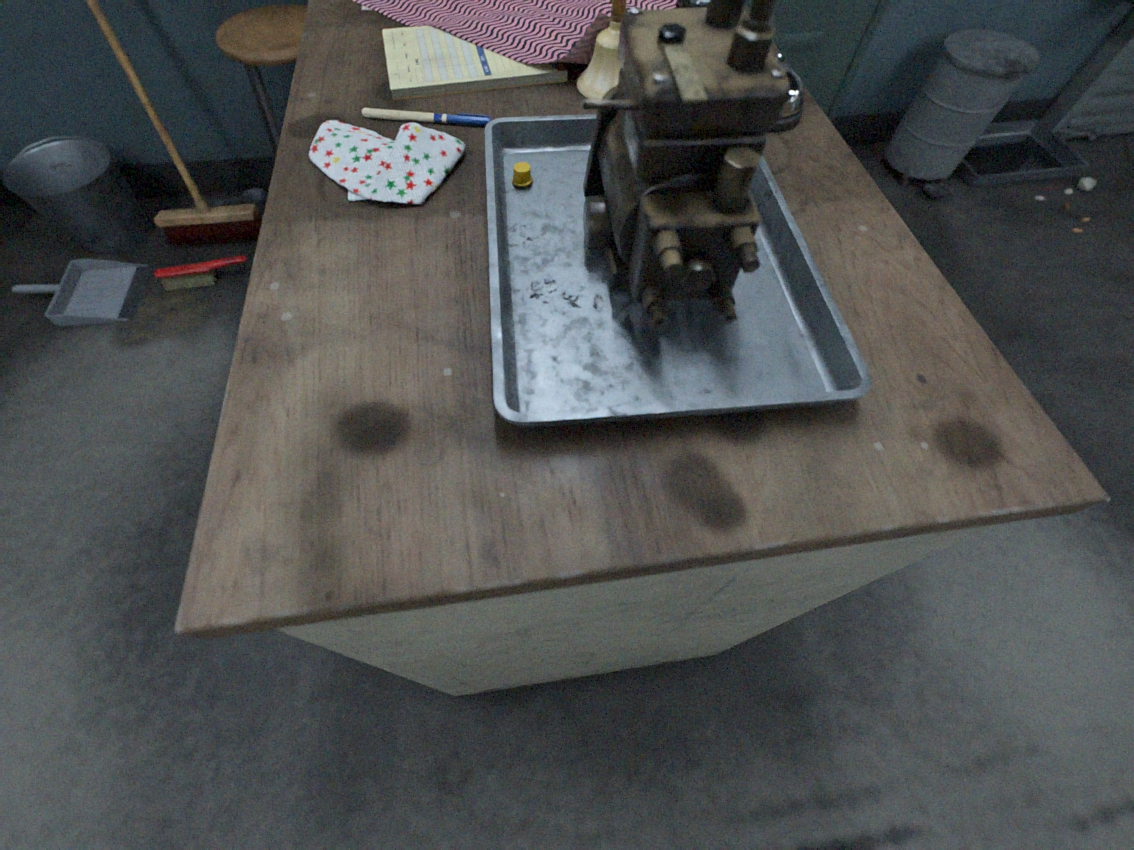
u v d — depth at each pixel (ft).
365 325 1.442
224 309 5.551
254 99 5.707
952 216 6.541
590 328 1.445
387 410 1.302
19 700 3.664
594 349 1.408
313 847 3.274
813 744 3.607
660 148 1.136
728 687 3.779
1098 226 6.470
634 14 1.176
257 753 3.520
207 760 3.496
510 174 1.794
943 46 5.895
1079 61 6.795
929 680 3.828
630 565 1.116
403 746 3.555
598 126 1.463
